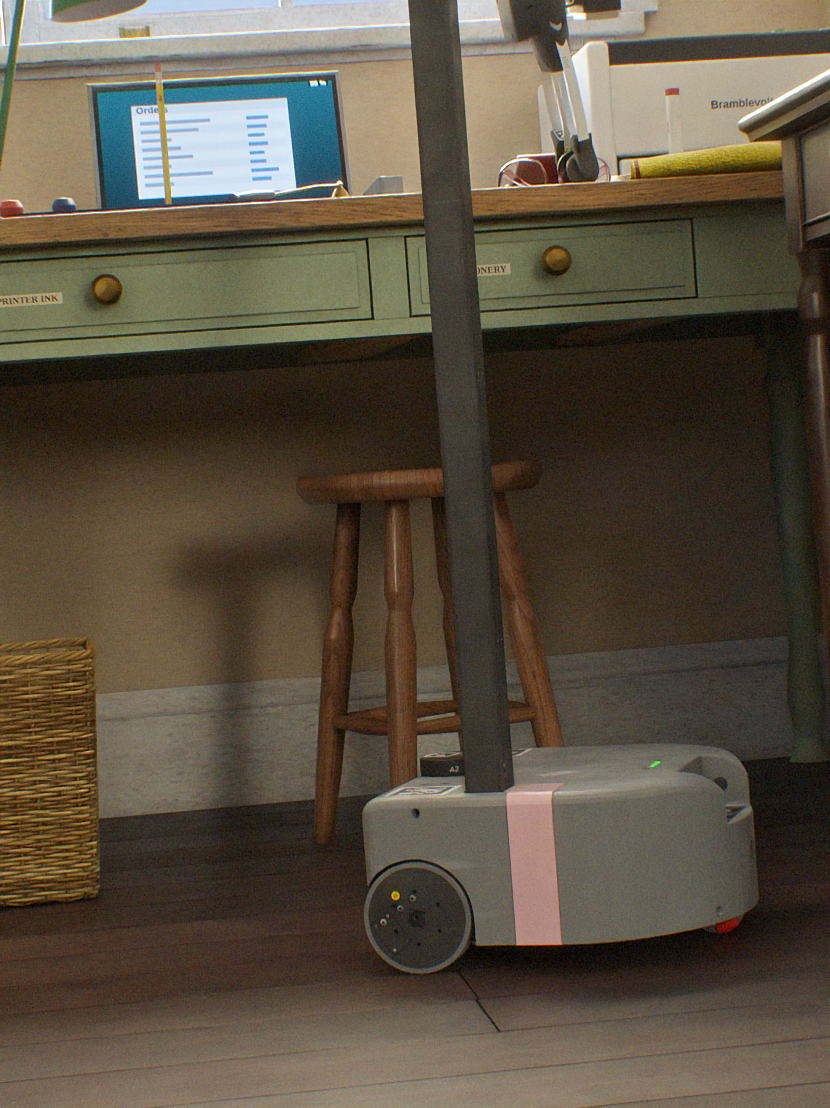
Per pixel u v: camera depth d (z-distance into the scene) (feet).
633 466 11.767
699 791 7.408
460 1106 5.895
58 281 8.941
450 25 7.318
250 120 10.761
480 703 7.393
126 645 11.496
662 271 9.213
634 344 11.751
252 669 11.571
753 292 9.265
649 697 11.734
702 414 11.801
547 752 8.270
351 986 7.342
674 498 11.796
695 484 11.806
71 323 8.951
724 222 9.244
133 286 8.975
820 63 10.404
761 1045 6.269
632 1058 6.234
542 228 9.221
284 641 11.586
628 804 7.285
